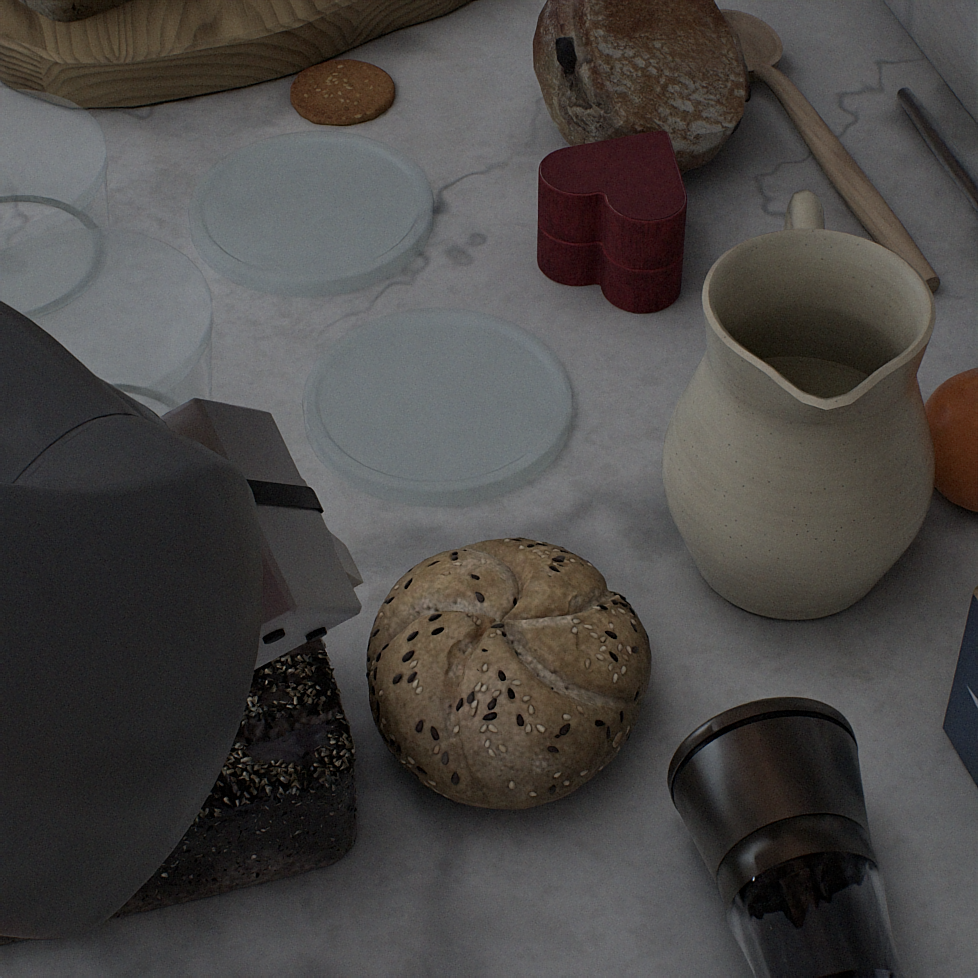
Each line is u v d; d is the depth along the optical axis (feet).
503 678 2.482
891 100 3.520
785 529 2.591
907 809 2.562
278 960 2.421
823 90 3.537
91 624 1.248
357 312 3.162
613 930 2.449
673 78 3.263
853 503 2.578
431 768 2.492
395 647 2.544
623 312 3.162
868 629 2.753
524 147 3.429
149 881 2.424
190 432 1.948
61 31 3.483
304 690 2.473
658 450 2.970
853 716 2.658
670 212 3.056
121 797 1.316
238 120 3.479
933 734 2.638
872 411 2.519
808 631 2.751
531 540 2.683
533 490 2.919
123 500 1.298
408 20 3.641
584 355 3.099
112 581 1.270
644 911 2.467
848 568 2.630
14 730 1.198
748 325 2.698
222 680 1.408
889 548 2.640
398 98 3.518
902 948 2.430
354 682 2.695
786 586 2.655
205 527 1.380
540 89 3.535
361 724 2.650
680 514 2.684
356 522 2.879
